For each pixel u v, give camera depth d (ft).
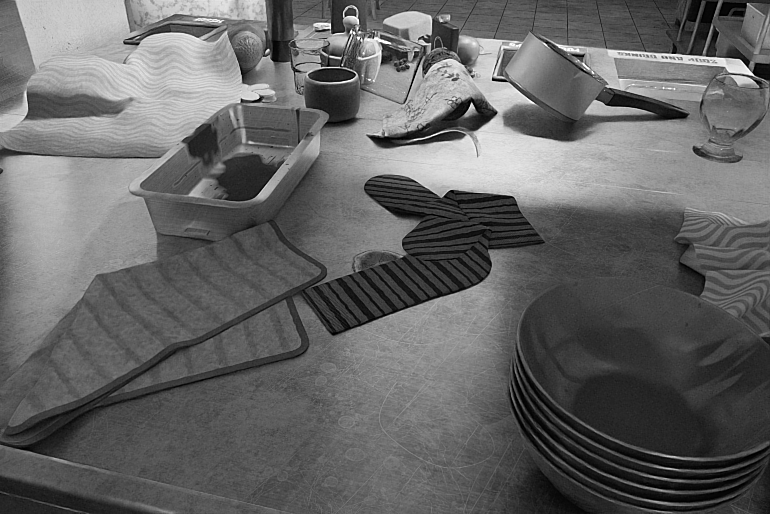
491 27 17.687
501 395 1.826
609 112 3.811
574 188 2.949
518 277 2.329
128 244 2.465
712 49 13.979
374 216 2.689
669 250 2.507
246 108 3.202
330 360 1.935
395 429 1.712
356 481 1.570
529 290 2.262
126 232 2.540
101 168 3.027
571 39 16.750
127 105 3.616
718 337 1.520
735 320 1.492
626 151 3.323
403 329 2.066
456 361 1.943
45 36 4.382
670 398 1.558
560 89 3.345
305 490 1.545
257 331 2.031
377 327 2.072
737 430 1.364
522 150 3.307
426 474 1.591
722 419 1.430
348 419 1.738
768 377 1.376
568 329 1.621
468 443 1.677
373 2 17.898
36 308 2.120
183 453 1.631
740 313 1.971
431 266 2.363
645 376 1.614
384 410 1.769
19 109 3.657
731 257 2.233
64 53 4.584
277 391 1.822
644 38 16.994
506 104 3.894
